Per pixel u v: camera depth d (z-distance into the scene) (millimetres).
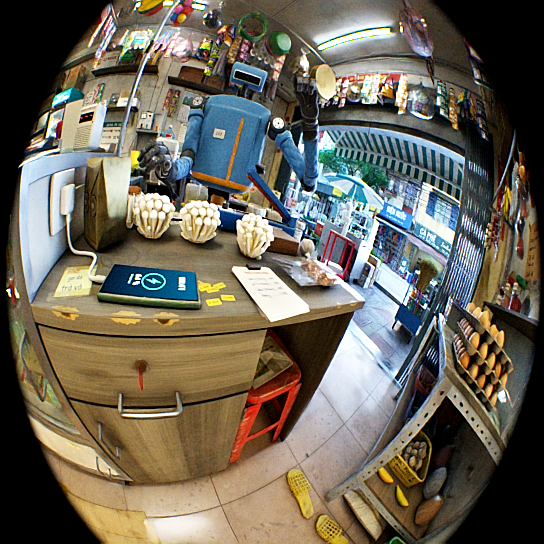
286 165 3152
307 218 6004
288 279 409
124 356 161
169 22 870
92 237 190
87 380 125
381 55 1010
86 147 179
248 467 609
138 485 298
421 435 483
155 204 285
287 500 508
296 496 520
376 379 1382
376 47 941
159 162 308
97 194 163
